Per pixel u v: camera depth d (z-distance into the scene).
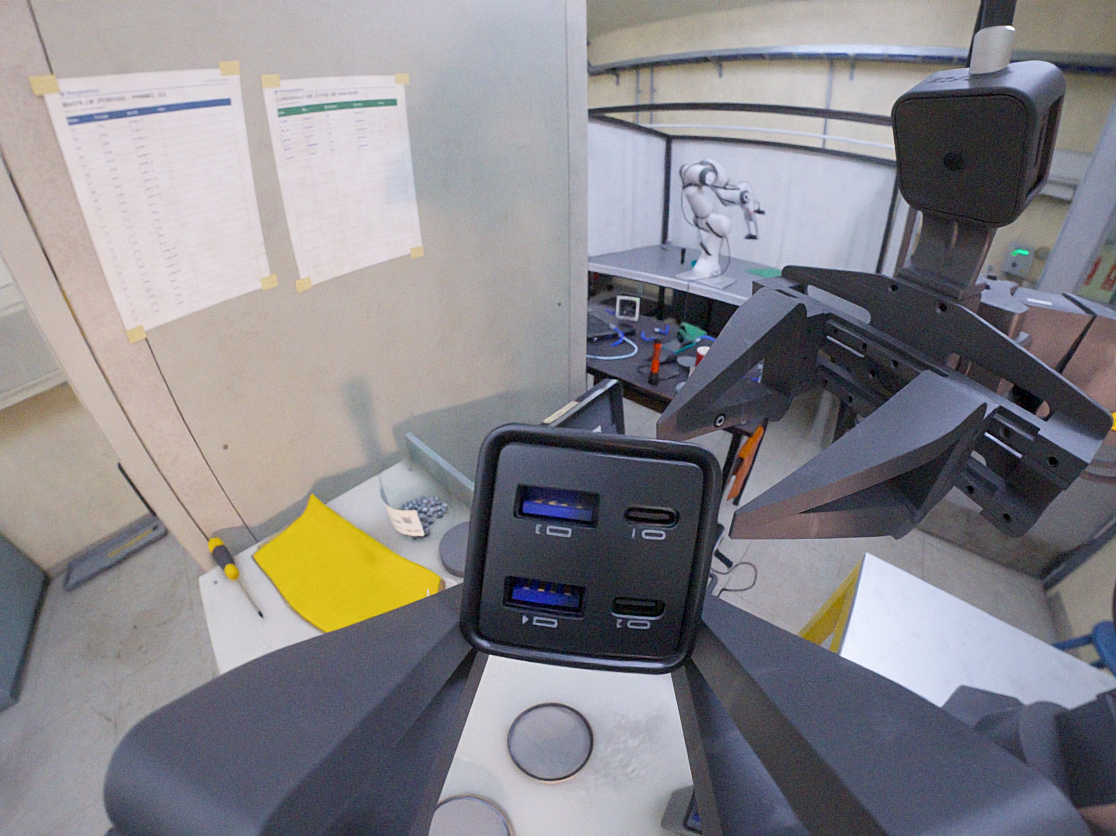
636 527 0.059
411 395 0.699
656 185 2.876
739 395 0.138
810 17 1.888
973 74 0.057
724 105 1.417
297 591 0.433
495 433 0.064
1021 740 0.153
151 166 0.262
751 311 0.130
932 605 0.349
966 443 0.071
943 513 1.337
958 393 0.067
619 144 2.338
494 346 0.804
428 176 0.540
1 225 0.173
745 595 1.346
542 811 0.245
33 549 1.068
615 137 2.283
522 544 0.061
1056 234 1.409
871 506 0.086
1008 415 0.068
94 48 0.169
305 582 0.447
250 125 0.322
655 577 0.058
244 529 0.522
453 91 0.491
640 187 2.721
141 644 1.013
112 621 1.059
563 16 0.537
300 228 0.436
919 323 0.103
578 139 0.723
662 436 0.124
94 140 0.207
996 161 0.061
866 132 2.119
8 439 0.917
